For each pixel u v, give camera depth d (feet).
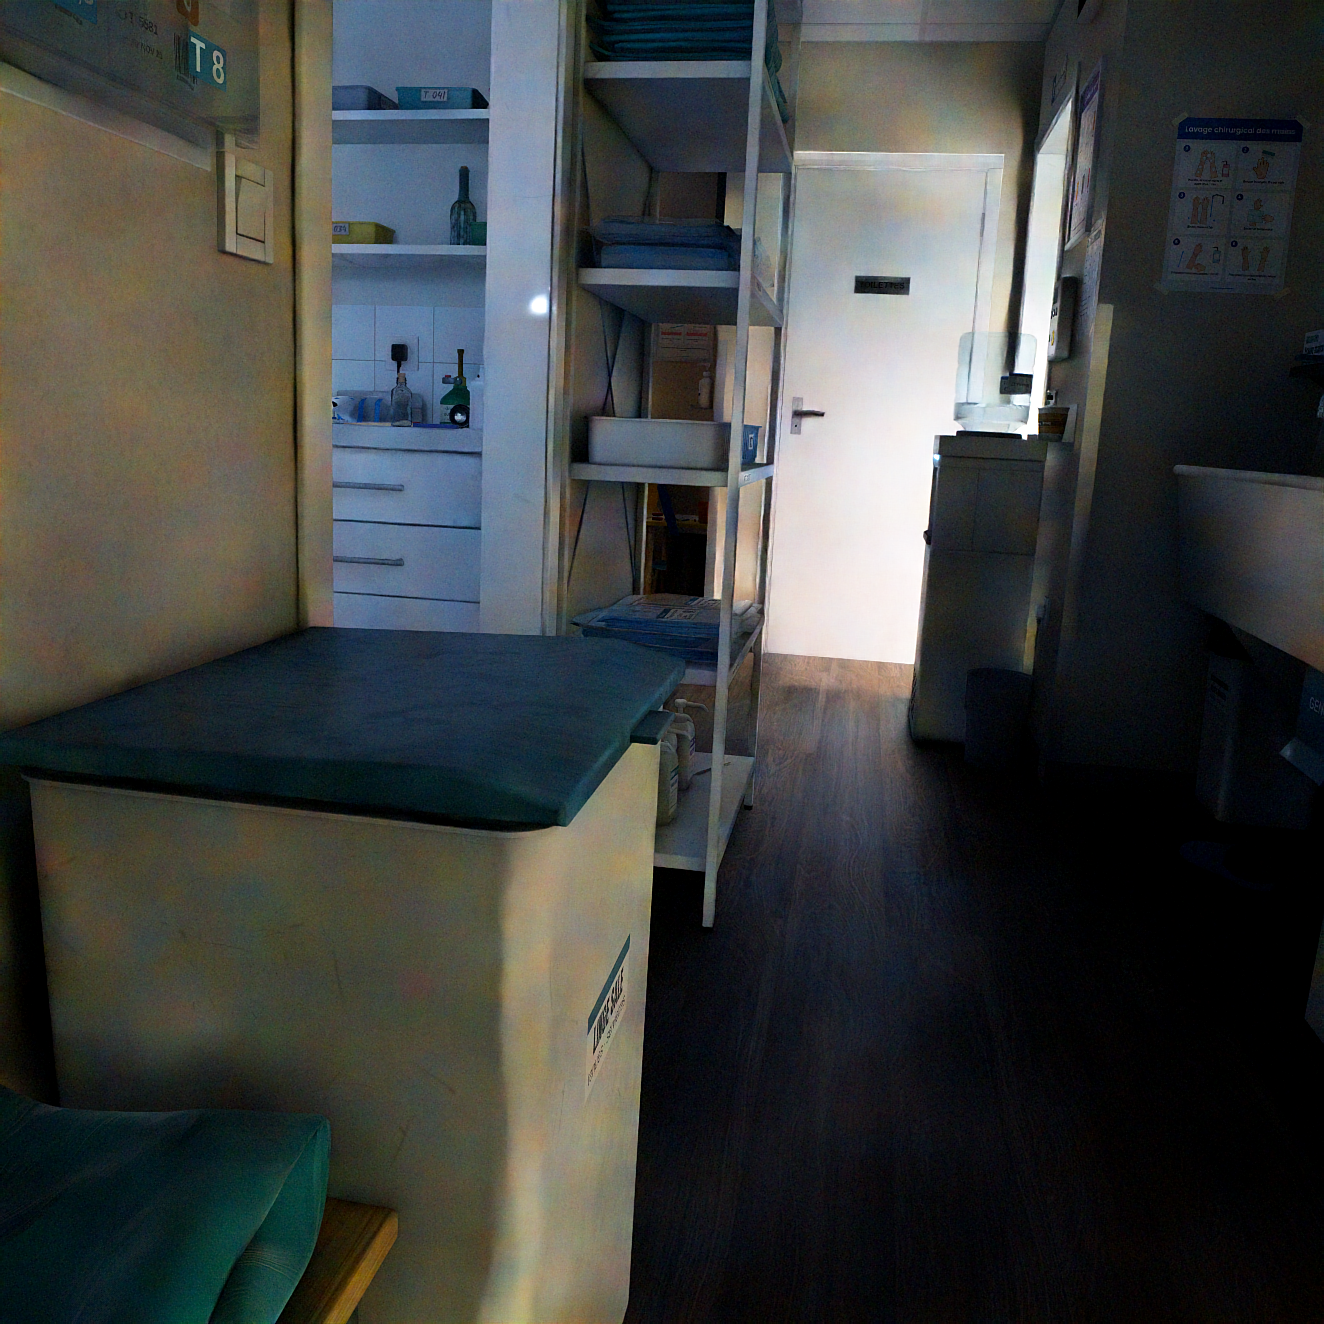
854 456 15.441
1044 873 8.322
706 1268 4.216
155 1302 1.727
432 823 2.170
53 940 2.406
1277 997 6.534
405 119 7.992
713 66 6.209
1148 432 9.693
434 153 8.713
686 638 7.069
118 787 2.282
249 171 3.177
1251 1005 6.427
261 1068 2.368
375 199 8.861
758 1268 4.228
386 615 7.439
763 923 7.264
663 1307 4.014
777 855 8.450
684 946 6.888
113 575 2.789
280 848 2.256
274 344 3.454
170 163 2.866
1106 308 9.566
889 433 15.303
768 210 15.034
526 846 2.180
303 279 3.512
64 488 2.588
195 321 3.038
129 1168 2.081
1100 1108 5.359
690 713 12.556
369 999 2.287
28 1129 2.243
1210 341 9.471
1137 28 9.128
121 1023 2.411
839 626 15.906
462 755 2.209
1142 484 9.780
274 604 3.588
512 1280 2.379
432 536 7.282
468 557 7.265
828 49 14.530
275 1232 2.126
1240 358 9.453
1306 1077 5.685
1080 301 10.394
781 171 8.400
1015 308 14.714
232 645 3.362
